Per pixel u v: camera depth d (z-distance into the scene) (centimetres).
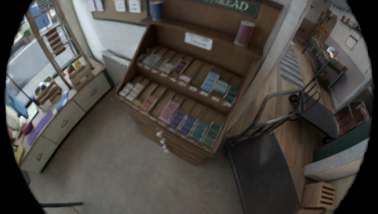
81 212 74.7
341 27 188.3
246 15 46.2
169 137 79.8
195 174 121.9
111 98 172.2
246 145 115.4
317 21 315.0
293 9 33.2
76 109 127.6
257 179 94.5
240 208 98.5
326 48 242.7
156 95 76.2
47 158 92.2
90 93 142.0
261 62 60.3
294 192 81.9
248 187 90.4
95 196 91.7
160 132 80.4
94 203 86.3
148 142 139.6
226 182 117.2
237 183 94.0
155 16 60.4
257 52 49.3
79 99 127.9
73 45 141.5
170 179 116.8
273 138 120.3
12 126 49.7
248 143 116.7
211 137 61.0
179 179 117.6
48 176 85.7
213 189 112.4
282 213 70.6
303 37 410.9
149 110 69.6
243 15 46.9
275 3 34.9
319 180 101.4
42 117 92.7
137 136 142.6
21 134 71.0
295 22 36.3
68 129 121.9
